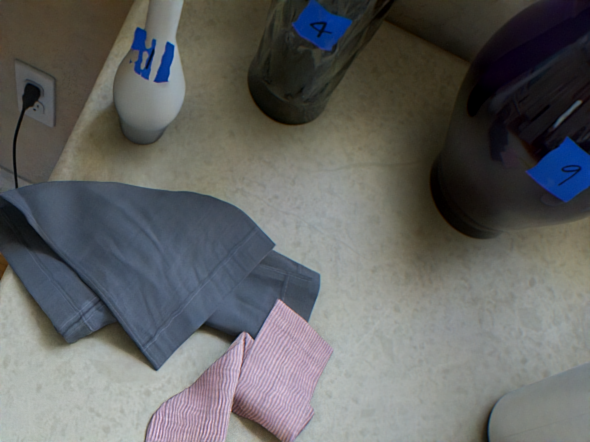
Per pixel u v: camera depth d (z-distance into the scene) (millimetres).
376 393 494
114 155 549
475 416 487
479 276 513
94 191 515
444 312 507
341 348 503
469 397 491
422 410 490
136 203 510
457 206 500
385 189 533
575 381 395
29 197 516
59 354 510
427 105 551
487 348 499
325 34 448
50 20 853
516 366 495
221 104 557
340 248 523
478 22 552
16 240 534
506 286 510
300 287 502
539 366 494
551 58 376
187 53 570
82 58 884
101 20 804
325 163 541
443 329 504
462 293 510
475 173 446
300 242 525
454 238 521
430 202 529
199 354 506
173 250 501
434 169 527
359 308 510
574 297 506
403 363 499
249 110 555
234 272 510
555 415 406
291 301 503
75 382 504
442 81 556
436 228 524
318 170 539
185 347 508
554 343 498
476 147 435
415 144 542
